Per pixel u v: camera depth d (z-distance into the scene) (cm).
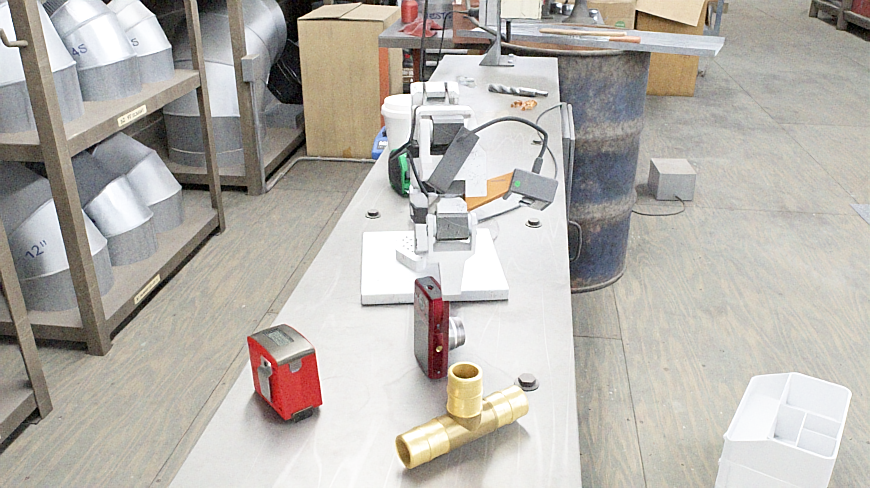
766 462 161.6
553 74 206.5
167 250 281.9
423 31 187.4
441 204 65.3
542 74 206.5
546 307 89.8
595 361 231.2
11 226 229.8
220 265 292.4
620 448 194.7
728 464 167.1
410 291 90.1
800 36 761.8
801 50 692.9
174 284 278.2
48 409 208.1
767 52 684.1
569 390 74.7
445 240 65.7
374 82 390.7
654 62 527.2
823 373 224.7
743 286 275.0
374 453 66.4
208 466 64.9
